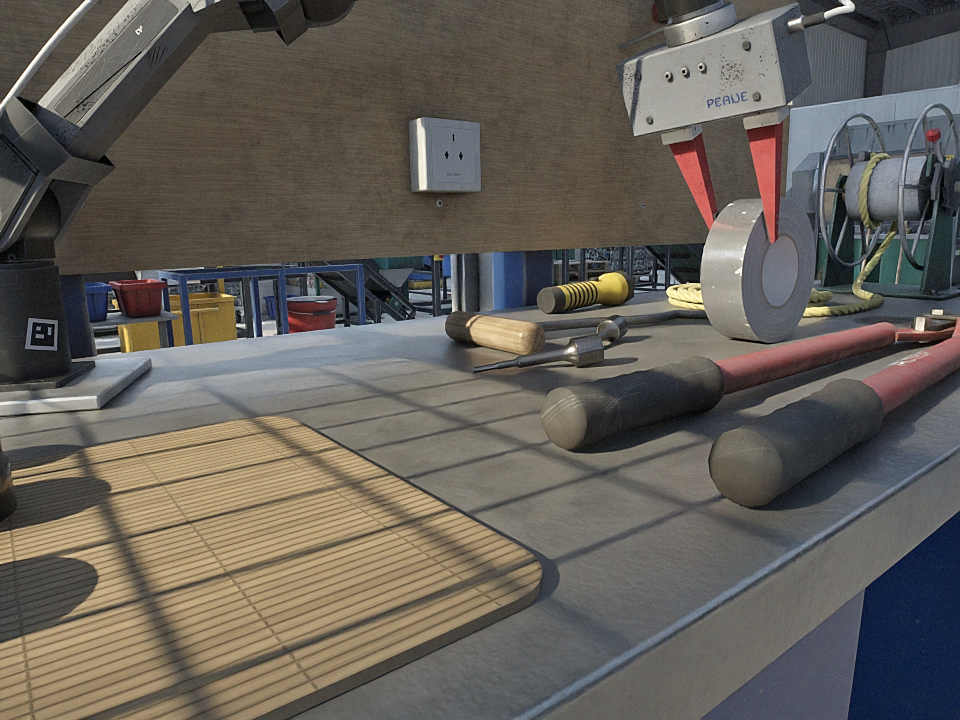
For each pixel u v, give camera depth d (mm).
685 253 8861
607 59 968
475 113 840
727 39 487
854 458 311
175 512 257
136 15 425
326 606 190
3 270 435
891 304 899
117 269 618
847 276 1148
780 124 528
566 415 316
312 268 3204
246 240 688
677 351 589
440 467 313
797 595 228
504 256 1002
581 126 955
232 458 318
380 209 778
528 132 897
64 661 165
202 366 565
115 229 612
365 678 163
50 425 394
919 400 410
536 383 478
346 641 174
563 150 941
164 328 3001
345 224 754
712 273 592
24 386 443
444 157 780
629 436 353
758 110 502
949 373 440
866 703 839
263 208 694
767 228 578
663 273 13513
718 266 586
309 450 328
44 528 243
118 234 614
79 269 599
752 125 530
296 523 246
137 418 406
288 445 337
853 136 8215
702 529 243
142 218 625
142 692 154
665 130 562
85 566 215
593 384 331
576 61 931
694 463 310
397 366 548
